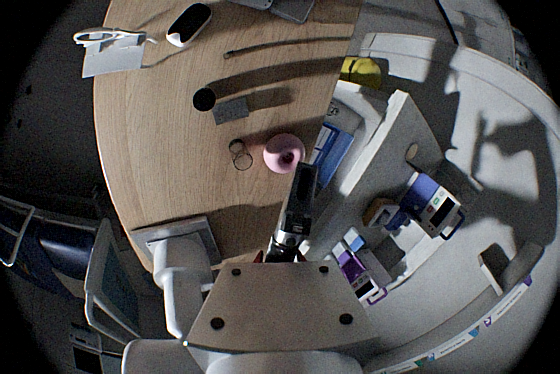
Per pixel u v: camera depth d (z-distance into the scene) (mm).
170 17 113
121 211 254
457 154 520
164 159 243
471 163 461
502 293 178
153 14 97
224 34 163
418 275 623
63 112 397
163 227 307
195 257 322
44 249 250
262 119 270
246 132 274
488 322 185
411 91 697
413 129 360
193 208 324
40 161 382
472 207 453
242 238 438
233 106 229
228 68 199
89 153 675
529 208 188
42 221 279
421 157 464
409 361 353
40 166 396
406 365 385
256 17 158
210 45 167
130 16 79
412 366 360
